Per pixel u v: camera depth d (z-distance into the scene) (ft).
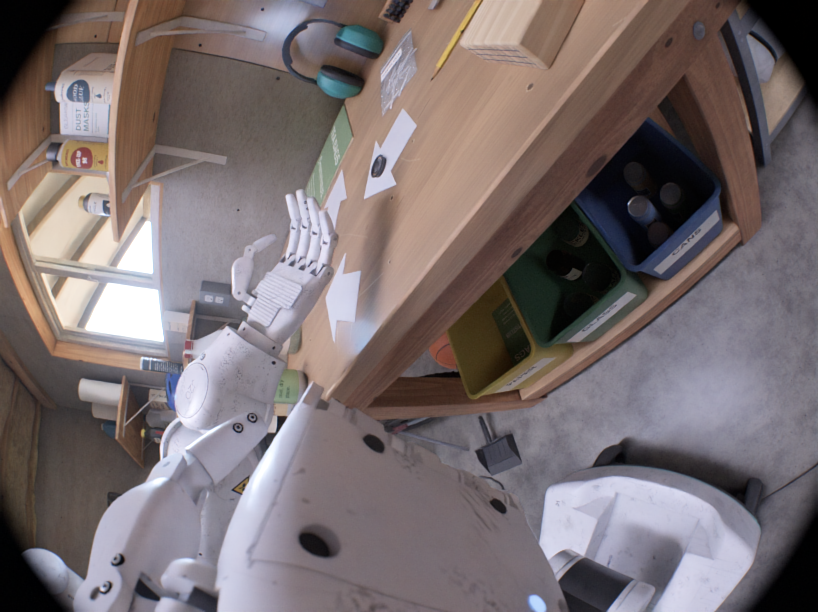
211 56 1.697
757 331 1.822
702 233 1.757
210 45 1.626
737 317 2.014
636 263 2.061
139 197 2.072
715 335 2.196
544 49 0.616
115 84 1.029
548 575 0.185
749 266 1.924
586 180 0.978
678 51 0.572
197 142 2.215
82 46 1.084
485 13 0.697
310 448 0.195
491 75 0.851
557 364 3.085
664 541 1.520
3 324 2.602
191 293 3.565
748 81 1.011
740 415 1.845
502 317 3.840
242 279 1.180
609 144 0.863
